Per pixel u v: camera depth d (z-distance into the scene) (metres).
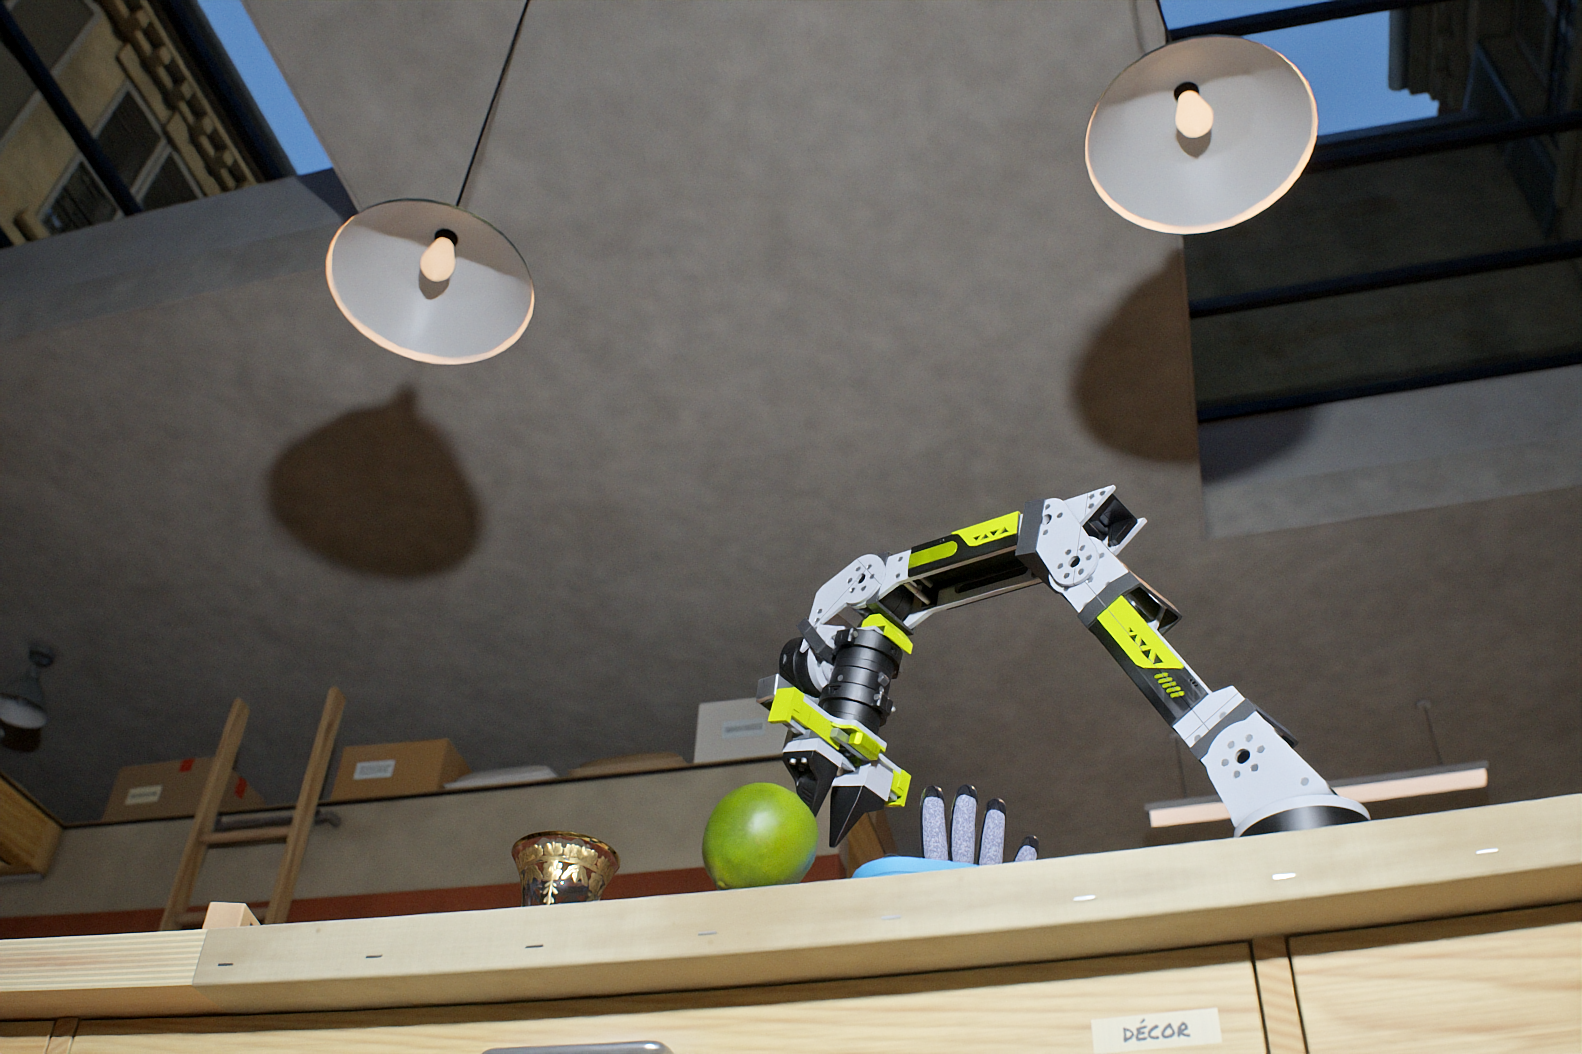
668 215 3.510
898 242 3.553
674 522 4.359
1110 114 2.065
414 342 2.390
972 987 0.807
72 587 4.702
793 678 1.378
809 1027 0.815
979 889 0.799
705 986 0.847
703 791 3.934
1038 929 0.778
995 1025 0.788
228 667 5.018
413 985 0.863
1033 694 4.990
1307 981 0.759
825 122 3.301
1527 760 5.262
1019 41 3.128
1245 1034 0.748
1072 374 3.864
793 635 4.768
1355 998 0.745
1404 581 4.484
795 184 3.432
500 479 4.237
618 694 5.056
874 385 3.915
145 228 4.073
